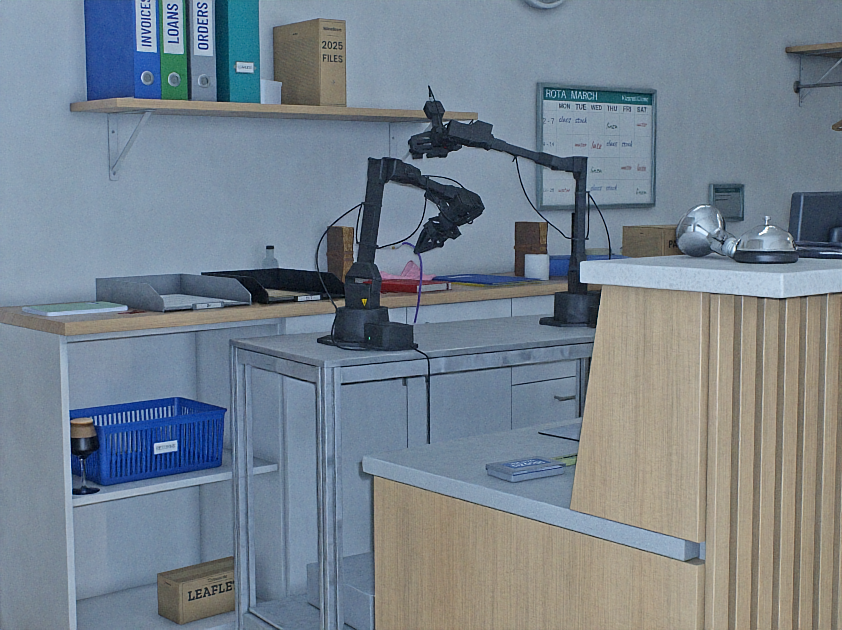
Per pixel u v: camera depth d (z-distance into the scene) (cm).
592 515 181.6
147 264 353.4
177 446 320.6
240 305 326.5
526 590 192.8
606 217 471.8
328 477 280.2
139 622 326.8
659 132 487.3
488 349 301.7
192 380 362.2
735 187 517.2
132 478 313.8
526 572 192.5
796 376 176.0
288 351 292.8
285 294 345.2
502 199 437.5
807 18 543.1
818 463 182.6
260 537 342.5
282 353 293.6
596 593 181.7
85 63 337.3
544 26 444.0
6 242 327.3
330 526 281.5
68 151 336.2
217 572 331.9
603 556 180.2
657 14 481.4
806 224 222.9
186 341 360.0
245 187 371.7
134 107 318.4
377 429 349.7
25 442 310.0
